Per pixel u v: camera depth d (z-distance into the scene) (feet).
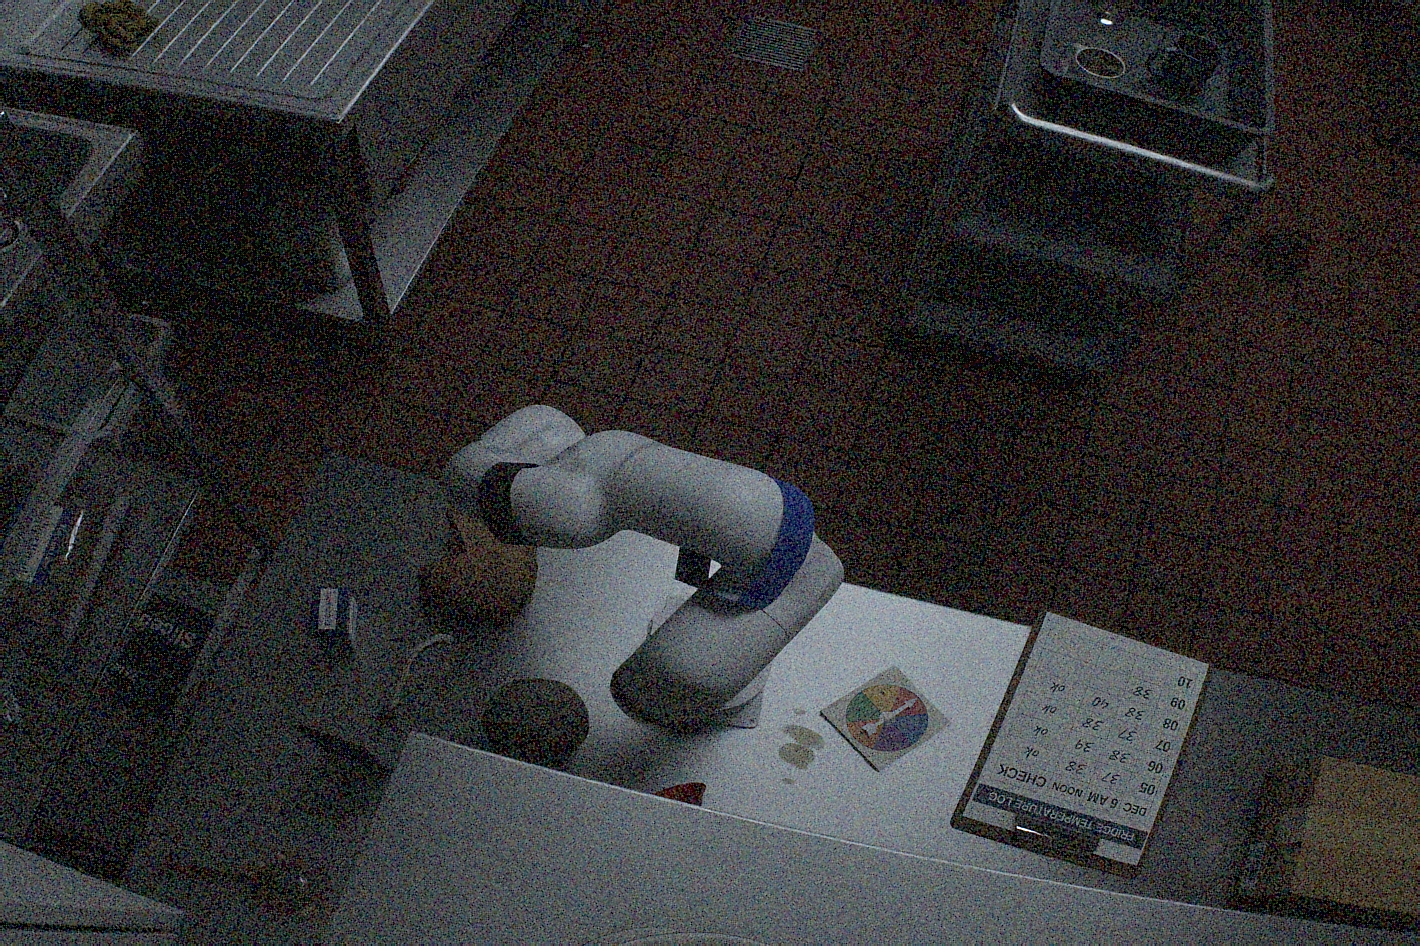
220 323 8.356
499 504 3.136
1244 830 4.290
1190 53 6.336
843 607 4.630
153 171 8.076
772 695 4.444
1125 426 8.524
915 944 2.234
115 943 1.995
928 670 4.533
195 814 4.037
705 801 4.234
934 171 9.520
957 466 8.262
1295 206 9.754
